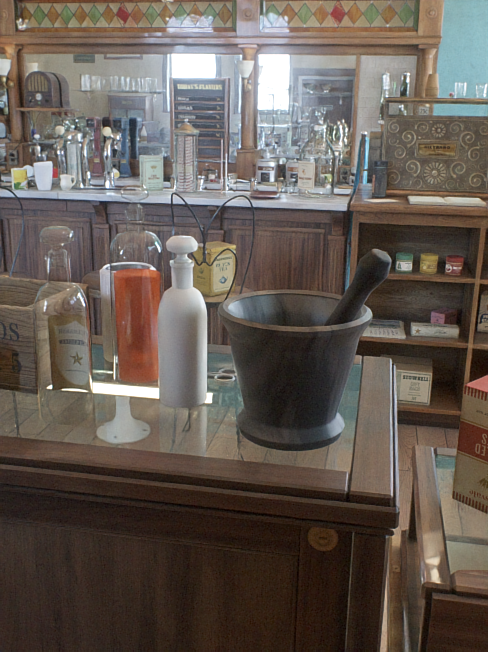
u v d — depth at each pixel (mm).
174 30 5923
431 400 3607
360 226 3644
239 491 830
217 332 3664
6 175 6105
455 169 3483
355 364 1223
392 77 5704
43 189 3589
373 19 5623
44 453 885
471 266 3462
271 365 865
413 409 3517
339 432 931
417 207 3222
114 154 3862
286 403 885
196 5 5690
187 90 6013
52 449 896
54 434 3409
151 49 5981
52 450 893
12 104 6213
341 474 847
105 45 6042
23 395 3863
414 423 3578
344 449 3311
